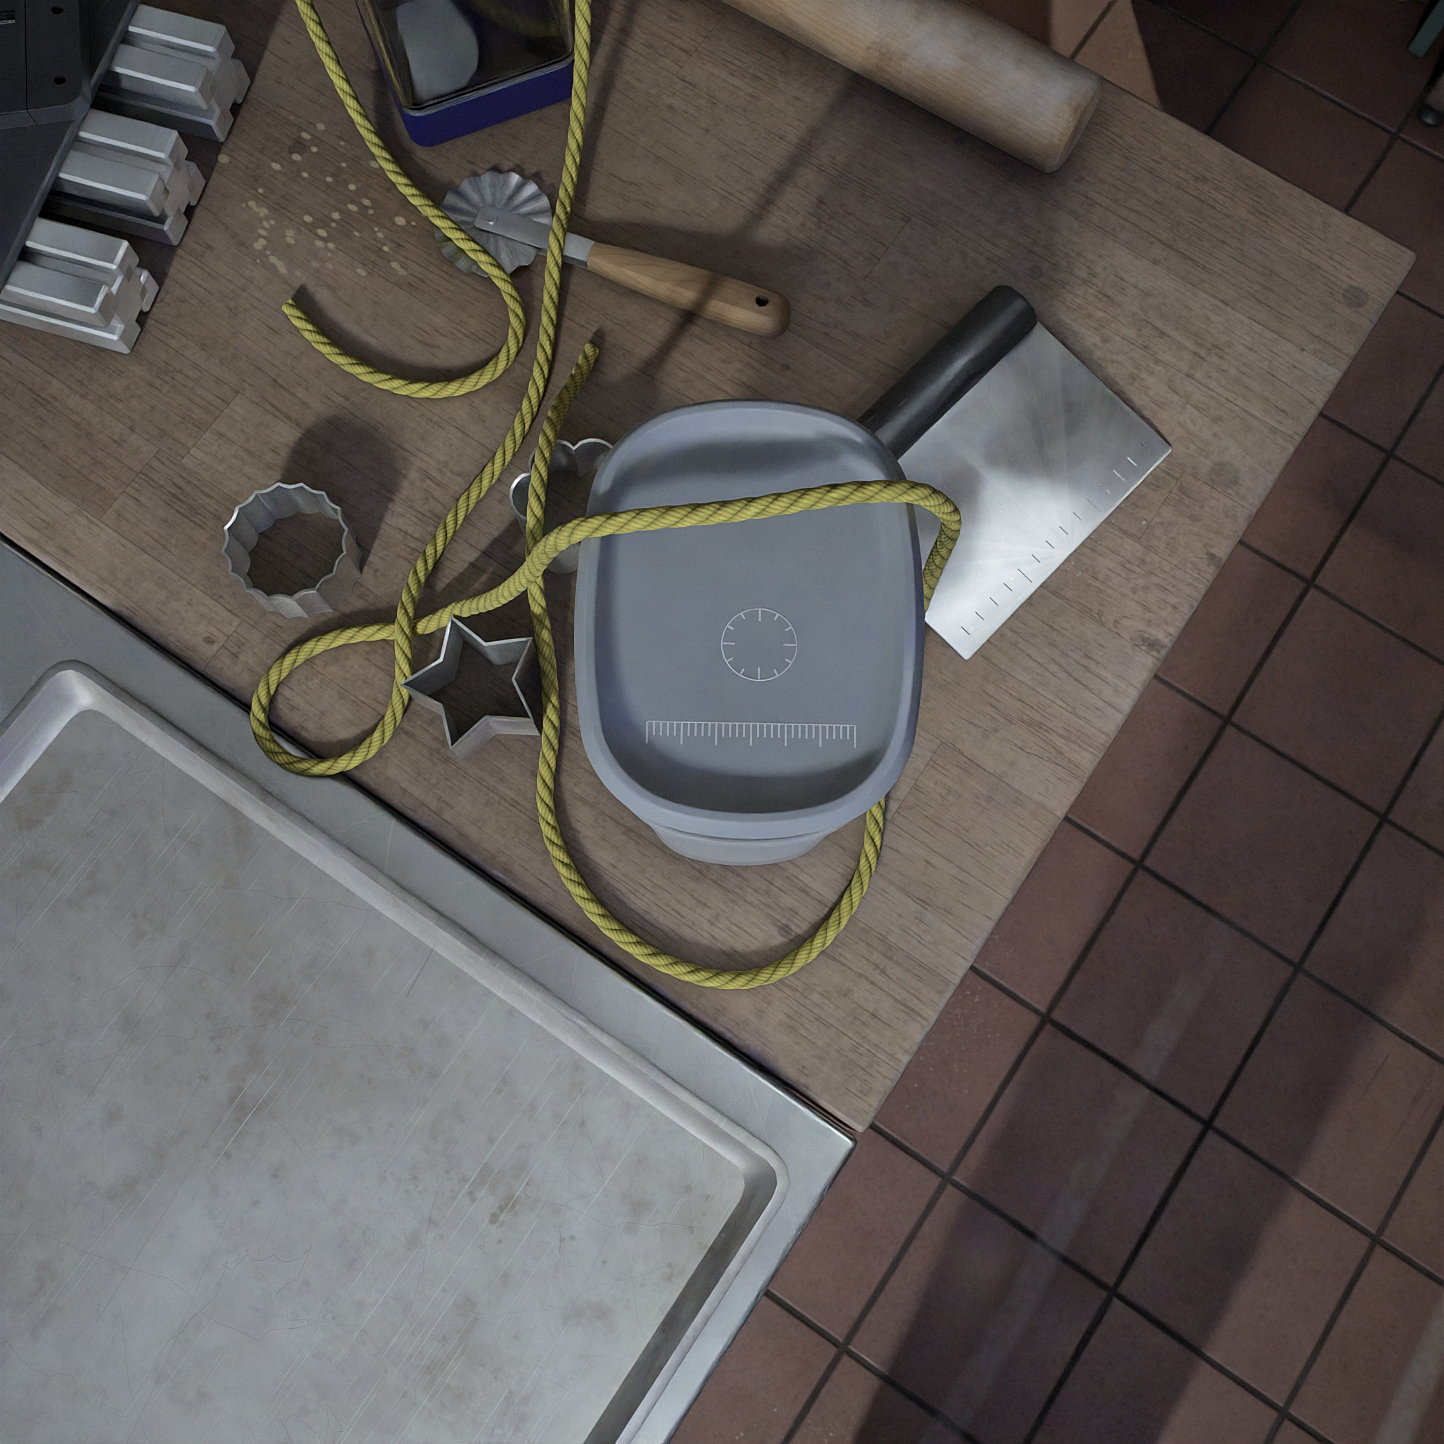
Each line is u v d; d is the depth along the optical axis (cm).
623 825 62.1
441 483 66.1
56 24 65.8
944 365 65.1
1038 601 64.7
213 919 60.8
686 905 61.2
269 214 69.8
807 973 60.5
